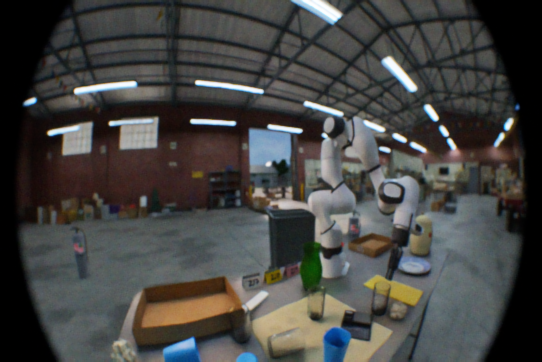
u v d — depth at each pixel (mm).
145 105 7979
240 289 797
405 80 4272
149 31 4640
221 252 3473
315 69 8492
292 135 12915
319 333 498
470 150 10077
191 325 468
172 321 525
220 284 781
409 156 8368
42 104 3674
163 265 2688
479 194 8070
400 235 536
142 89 7069
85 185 6394
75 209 5542
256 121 11186
